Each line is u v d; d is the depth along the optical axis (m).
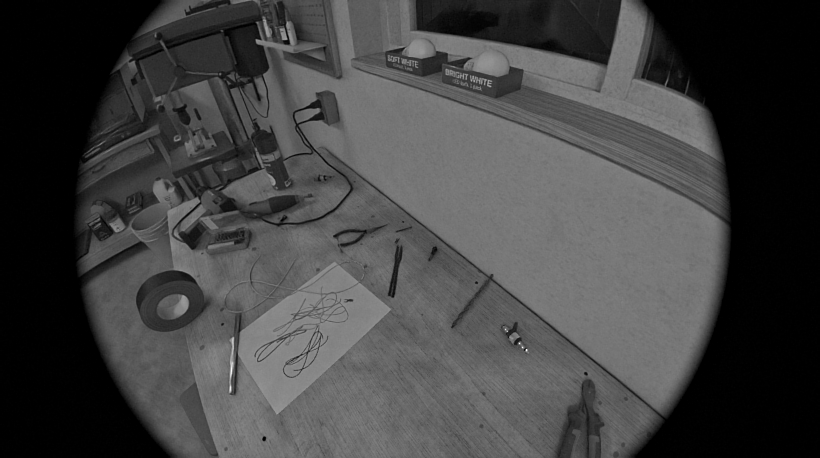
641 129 0.353
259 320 0.623
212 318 0.630
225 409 0.482
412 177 0.775
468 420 0.459
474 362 0.532
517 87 0.465
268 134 0.893
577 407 0.454
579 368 0.503
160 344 1.505
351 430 0.457
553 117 0.385
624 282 0.409
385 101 0.711
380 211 0.879
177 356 1.452
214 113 2.402
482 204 0.599
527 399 0.474
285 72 1.226
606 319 0.466
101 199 2.096
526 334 0.565
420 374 0.522
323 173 1.062
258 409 0.484
